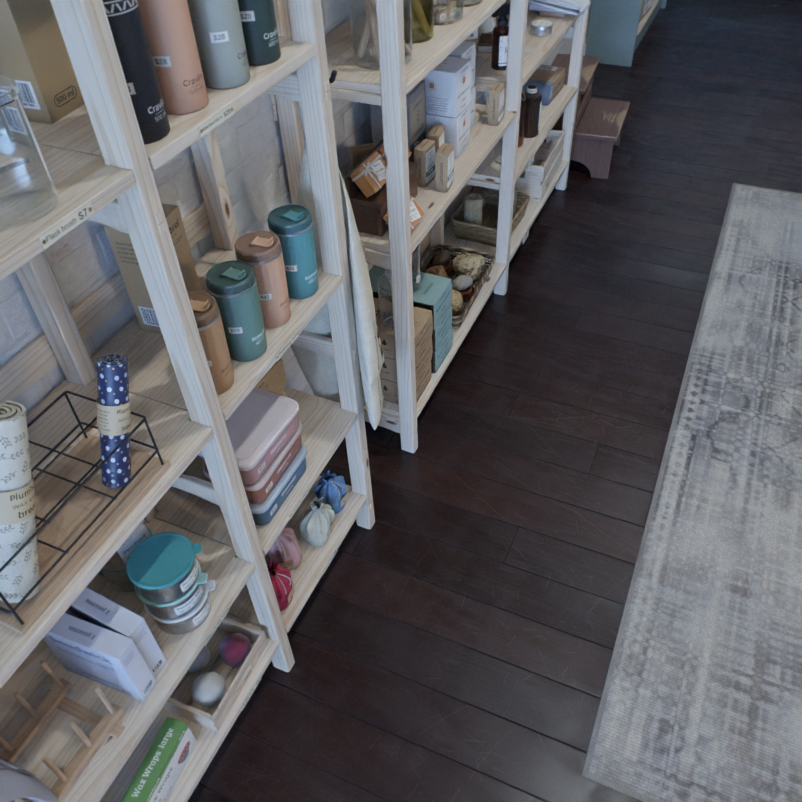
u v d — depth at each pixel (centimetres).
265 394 147.6
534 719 163.8
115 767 115.8
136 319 136.6
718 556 191.7
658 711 163.7
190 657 128.7
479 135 217.1
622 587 186.7
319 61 116.8
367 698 168.5
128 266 124.0
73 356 119.8
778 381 237.9
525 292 278.1
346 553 197.0
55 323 114.9
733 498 204.9
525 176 292.6
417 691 169.3
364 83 150.9
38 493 106.1
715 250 293.6
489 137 215.9
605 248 297.5
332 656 176.2
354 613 184.1
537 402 235.5
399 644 177.8
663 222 310.0
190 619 129.7
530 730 162.1
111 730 119.3
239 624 160.2
